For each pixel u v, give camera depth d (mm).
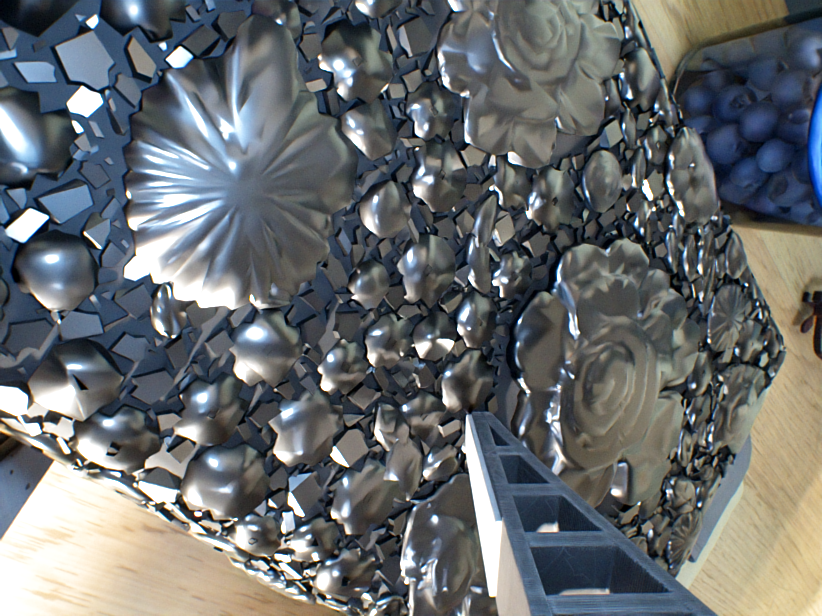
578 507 98
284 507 108
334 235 107
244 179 93
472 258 124
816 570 514
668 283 164
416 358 120
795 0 369
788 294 407
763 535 441
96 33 82
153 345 92
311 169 100
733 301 187
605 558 90
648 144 153
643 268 157
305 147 99
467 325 126
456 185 119
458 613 139
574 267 141
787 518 462
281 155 96
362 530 118
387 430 118
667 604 78
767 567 454
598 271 146
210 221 91
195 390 96
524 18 121
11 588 164
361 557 121
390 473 120
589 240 147
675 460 185
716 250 181
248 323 100
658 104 152
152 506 100
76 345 85
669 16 291
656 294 162
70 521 170
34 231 80
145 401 91
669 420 174
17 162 78
